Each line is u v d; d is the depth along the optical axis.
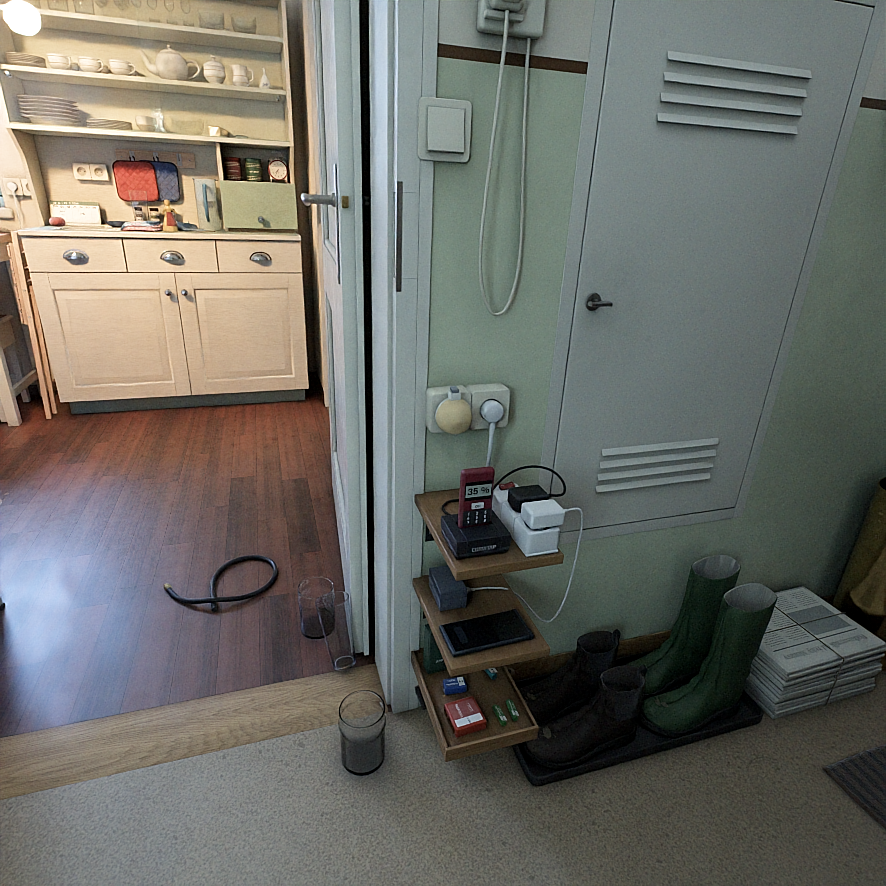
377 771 1.116
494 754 1.160
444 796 1.074
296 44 2.817
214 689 1.286
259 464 2.373
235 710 1.232
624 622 1.363
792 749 1.198
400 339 0.919
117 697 1.256
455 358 0.965
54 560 1.709
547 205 0.910
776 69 0.930
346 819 1.028
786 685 1.227
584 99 0.862
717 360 1.133
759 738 1.220
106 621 1.476
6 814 1.013
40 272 2.512
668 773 1.136
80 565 1.691
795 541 1.440
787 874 0.969
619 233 0.963
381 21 0.797
